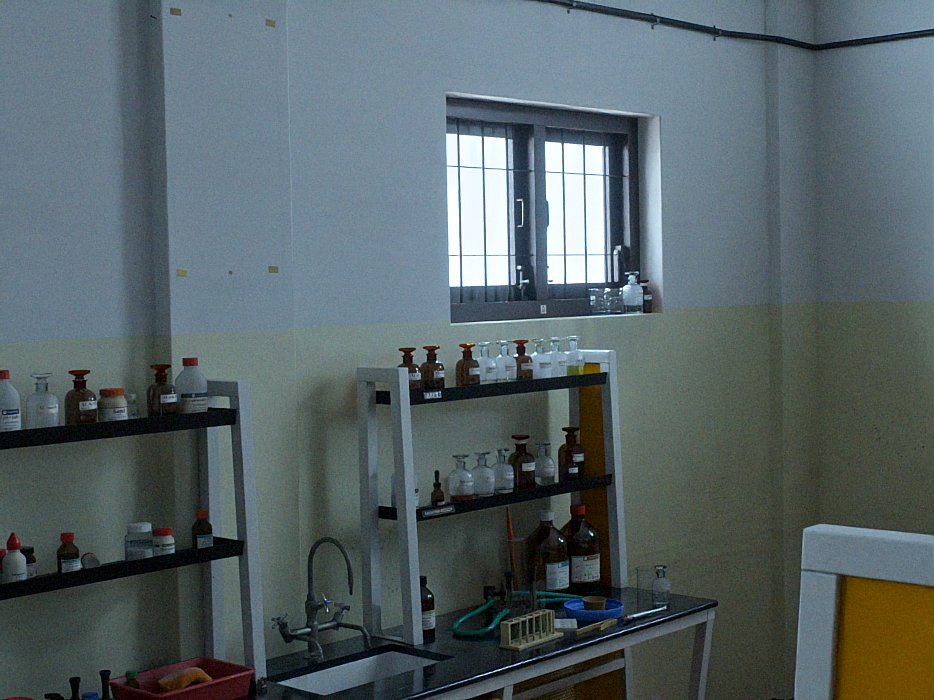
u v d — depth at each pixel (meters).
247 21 3.997
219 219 3.937
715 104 5.769
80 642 3.711
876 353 6.073
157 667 3.750
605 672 4.832
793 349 6.104
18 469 3.578
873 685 1.397
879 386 6.070
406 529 4.192
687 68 5.626
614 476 4.903
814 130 6.208
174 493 3.846
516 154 5.146
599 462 4.951
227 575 3.972
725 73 5.818
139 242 3.826
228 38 3.950
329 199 4.304
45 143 3.620
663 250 5.526
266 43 4.046
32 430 3.344
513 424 4.914
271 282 4.071
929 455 5.937
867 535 1.390
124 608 3.806
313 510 4.275
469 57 4.734
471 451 4.765
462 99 4.860
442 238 4.654
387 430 4.489
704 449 5.743
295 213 4.211
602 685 4.835
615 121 5.466
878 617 1.391
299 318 4.227
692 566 5.694
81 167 3.696
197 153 3.881
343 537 4.362
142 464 3.841
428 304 4.612
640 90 5.408
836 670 1.423
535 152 5.135
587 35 5.176
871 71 6.030
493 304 4.985
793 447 6.115
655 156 5.522
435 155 4.626
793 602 6.133
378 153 4.446
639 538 5.439
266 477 4.066
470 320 4.902
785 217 6.045
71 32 3.669
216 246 3.931
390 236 4.487
